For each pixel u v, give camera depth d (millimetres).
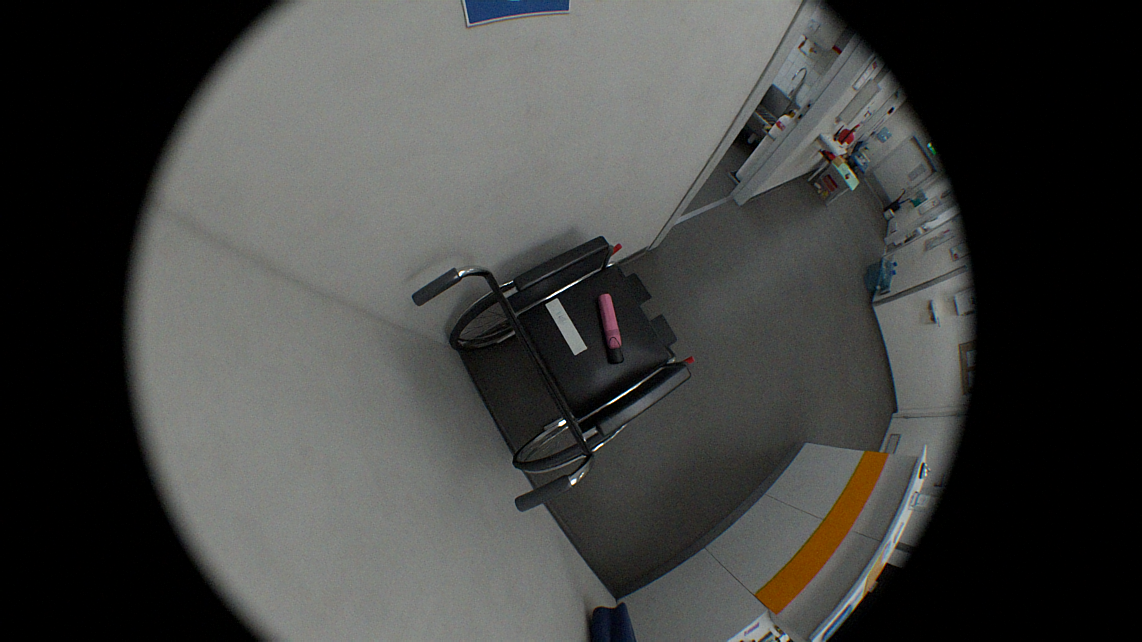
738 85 357
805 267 1490
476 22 145
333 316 418
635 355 837
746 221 1566
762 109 1400
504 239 652
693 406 1267
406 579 219
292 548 109
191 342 88
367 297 521
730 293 1421
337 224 306
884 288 1223
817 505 623
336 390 342
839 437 1140
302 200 224
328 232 305
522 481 1047
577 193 616
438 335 997
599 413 754
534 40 197
